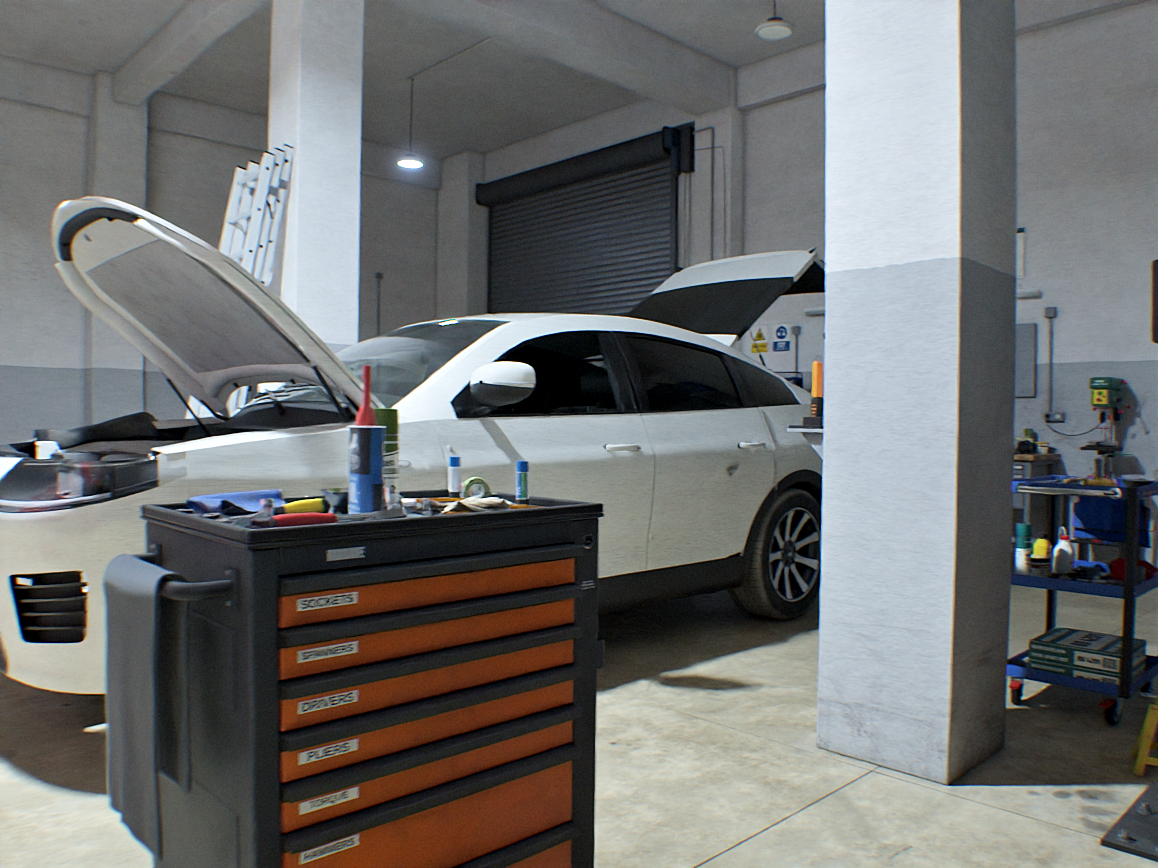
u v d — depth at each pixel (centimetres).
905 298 278.9
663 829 240.7
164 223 291.1
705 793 264.8
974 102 272.2
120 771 138.8
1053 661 336.8
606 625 485.8
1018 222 721.1
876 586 286.7
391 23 811.8
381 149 1180.2
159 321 388.6
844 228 294.3
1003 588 295.6
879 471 285.9
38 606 274.8
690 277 635.2
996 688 294.1
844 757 293.7
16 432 898.1
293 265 586.2
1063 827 239.6
